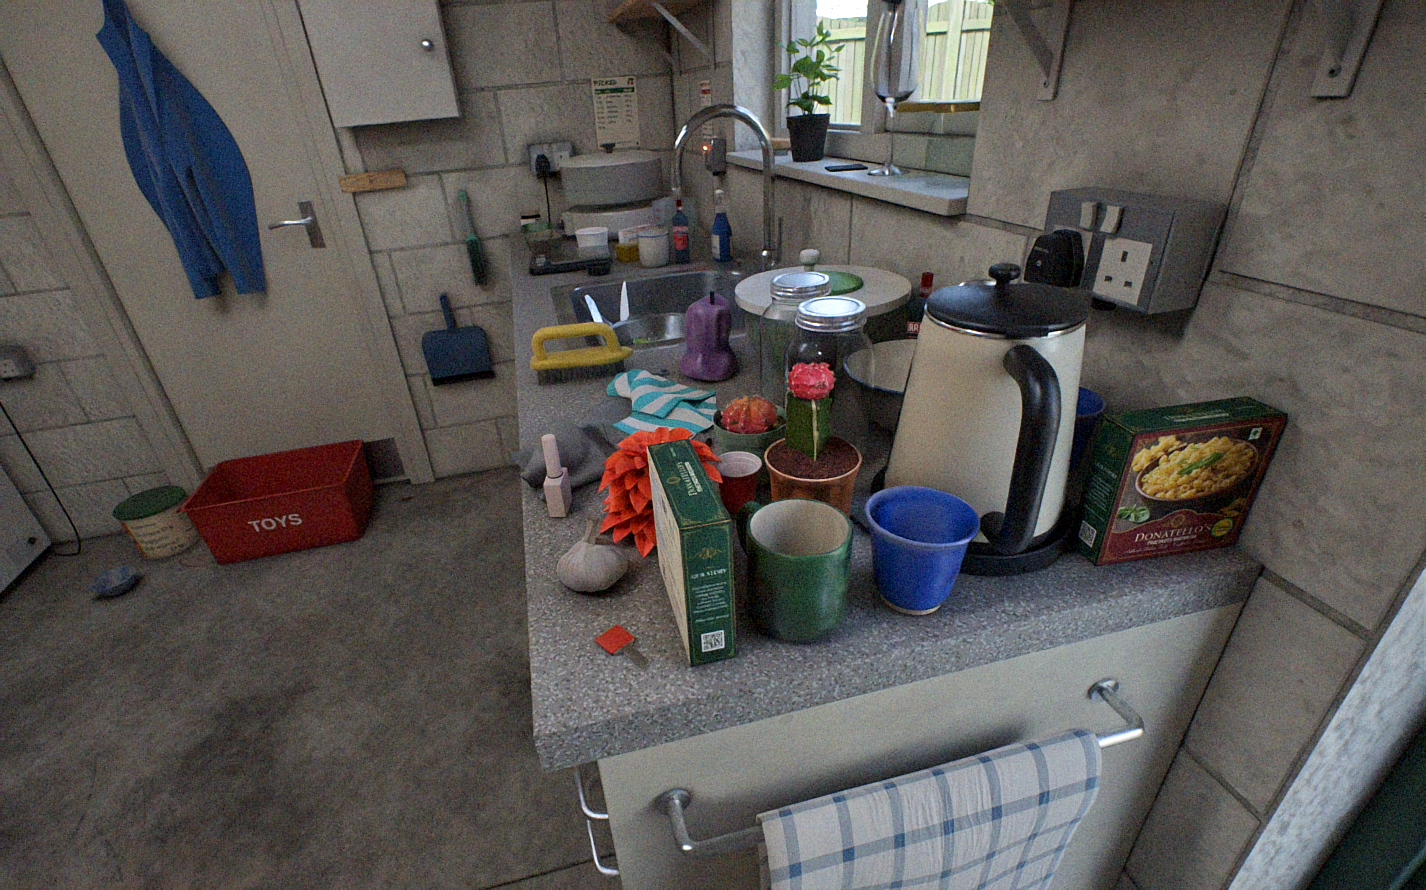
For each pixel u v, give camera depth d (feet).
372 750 5.108
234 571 7.318
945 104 2.899
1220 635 1.961
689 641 1.623
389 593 6.775
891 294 2.970
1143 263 1.870
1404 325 1.464
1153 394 2.096
